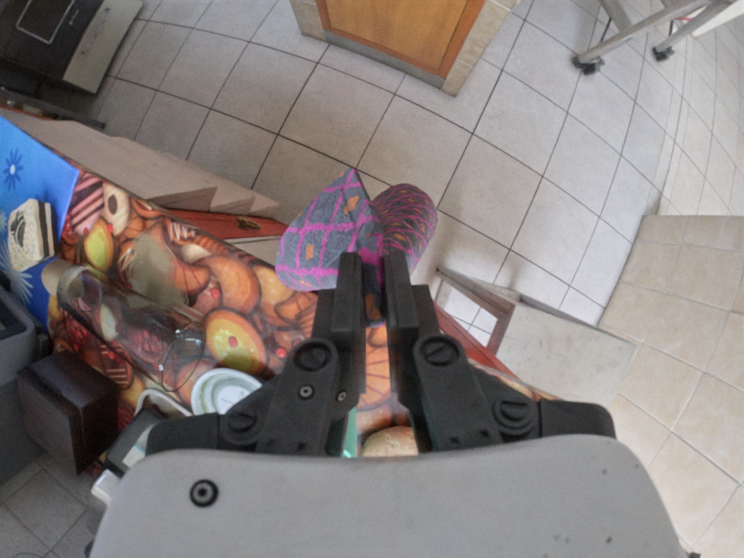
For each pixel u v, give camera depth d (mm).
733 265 583
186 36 986
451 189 1090
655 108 1016
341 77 1030
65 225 277
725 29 872
